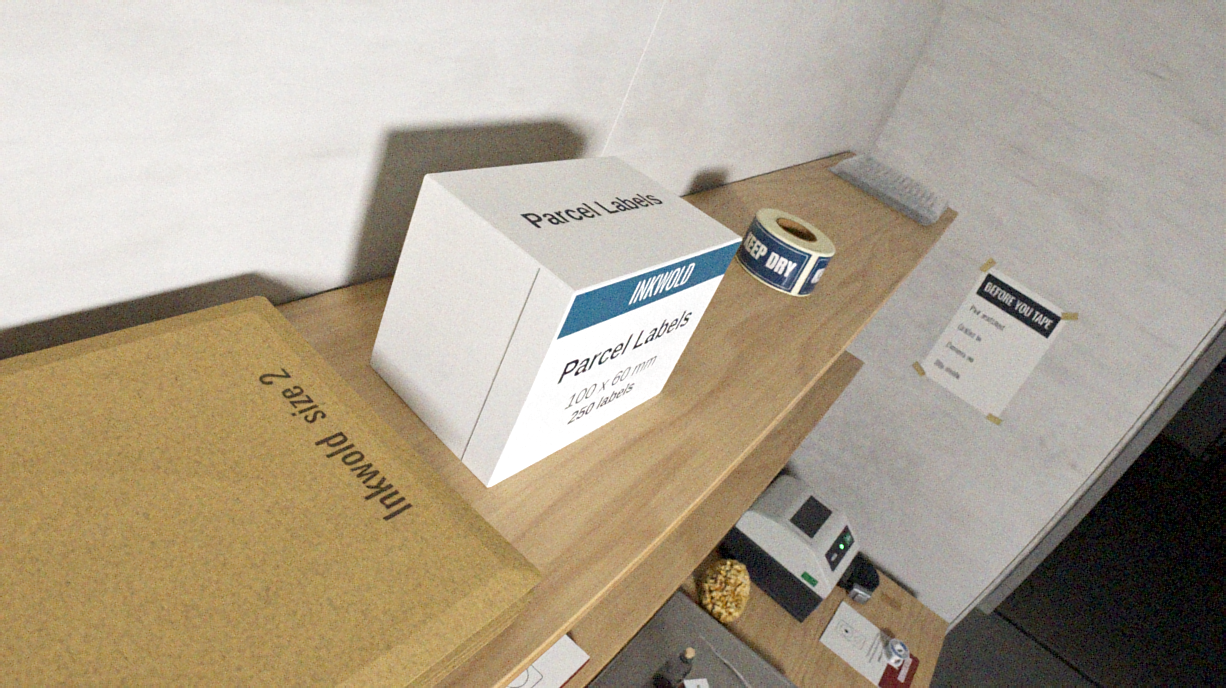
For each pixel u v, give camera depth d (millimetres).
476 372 346
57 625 190
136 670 189
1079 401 1374
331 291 450
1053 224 1370
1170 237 1227
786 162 1081
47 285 300
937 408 1575
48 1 240
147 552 224
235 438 282
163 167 318
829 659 1291
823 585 1309
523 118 512
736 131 845
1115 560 3408
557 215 361
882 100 1399
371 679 215
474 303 340
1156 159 1226
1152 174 1234
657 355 423
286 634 218
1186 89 1173
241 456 275
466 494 345
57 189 282
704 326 570
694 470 414
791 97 936
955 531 1575
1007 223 1430
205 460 267
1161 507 4103
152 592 213
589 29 512
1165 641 2930
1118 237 1291
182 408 285
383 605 241
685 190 821
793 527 1366
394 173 442
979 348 1499
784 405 506
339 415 314
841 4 898
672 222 403
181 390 293
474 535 282
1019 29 1354
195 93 311
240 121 338
